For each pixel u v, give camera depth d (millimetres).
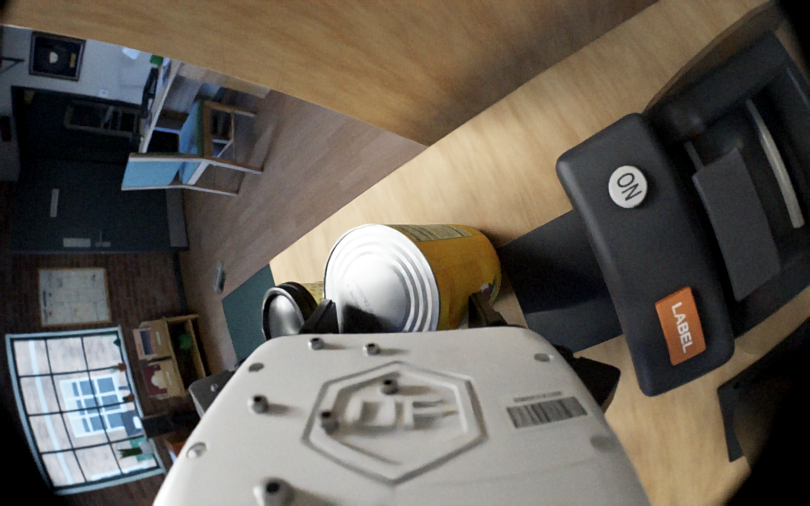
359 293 161
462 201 237
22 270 1559
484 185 227
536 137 205
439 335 94
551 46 223
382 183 283
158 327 2401
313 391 67
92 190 2226
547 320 165
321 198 1658
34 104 1828
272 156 1967
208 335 2671
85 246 1993
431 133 302
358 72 188
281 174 1892
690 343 81
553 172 198
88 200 2158
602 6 183
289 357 83
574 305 156
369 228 159
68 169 2034
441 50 194
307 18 136
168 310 2855
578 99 186
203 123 1739
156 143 3224
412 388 69
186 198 3067
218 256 2456
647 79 155
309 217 1712
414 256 143
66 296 1913
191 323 2729
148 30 97
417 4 151
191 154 1617
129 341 2323
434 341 90
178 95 2112
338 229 313
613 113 172
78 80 1494
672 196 94
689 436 116
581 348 151
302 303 183
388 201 278
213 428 51
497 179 222
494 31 189
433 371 75
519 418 52
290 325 185
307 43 151
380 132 1439
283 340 94
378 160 1439
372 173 1457
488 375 70
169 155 1491
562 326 159
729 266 64
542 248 170
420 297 140
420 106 251
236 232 2243
